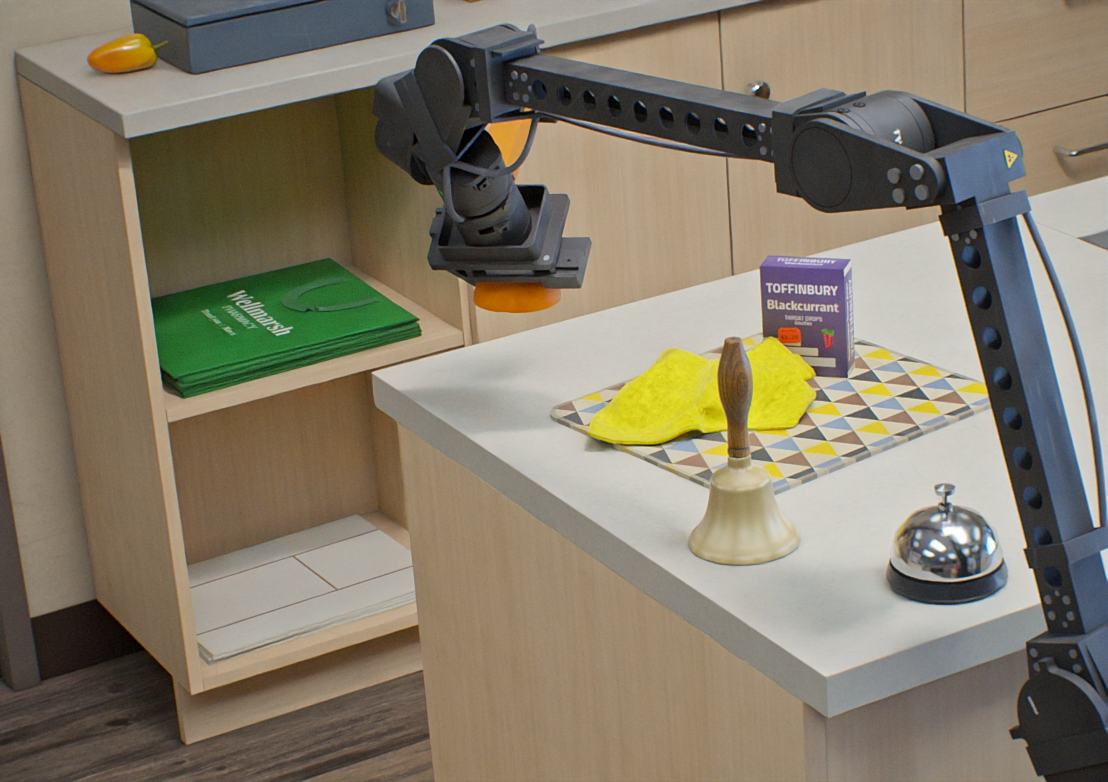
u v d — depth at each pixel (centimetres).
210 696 373.7
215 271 387.3
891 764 194.9
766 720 194.3
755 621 193.5
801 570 200.4
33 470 384.4
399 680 386.9
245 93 339.3
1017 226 178.3
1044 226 265.1
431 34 356.2
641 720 212.1
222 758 370.0
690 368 229.2
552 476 219.1
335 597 381.9
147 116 333.9
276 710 379.5
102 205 347.7
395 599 381.0
